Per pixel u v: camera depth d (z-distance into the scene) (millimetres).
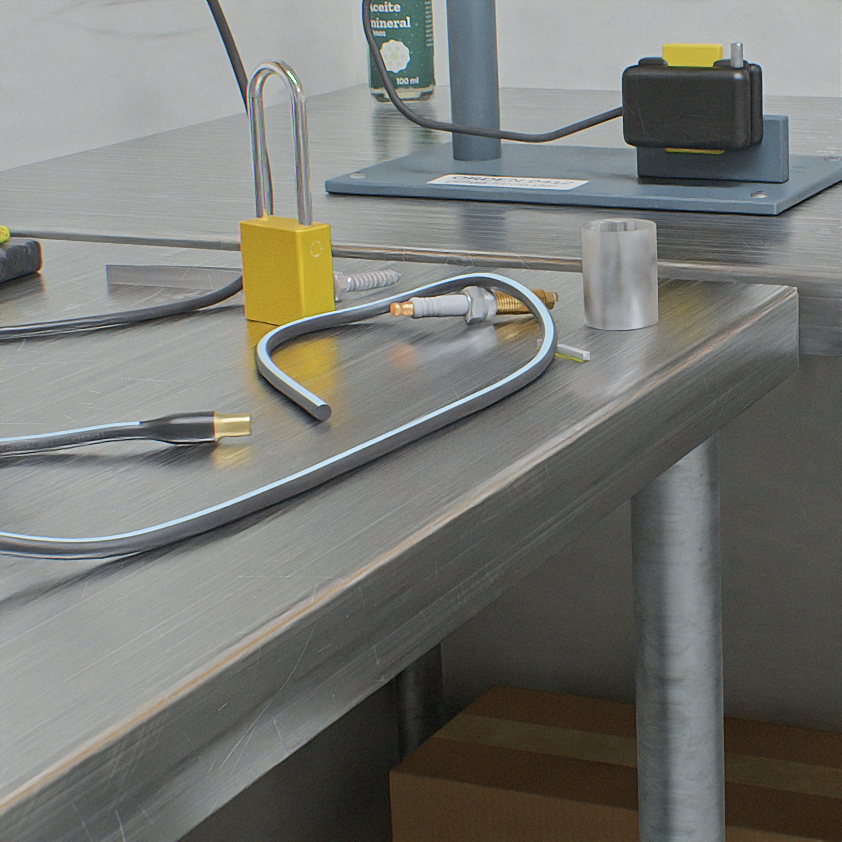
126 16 1506
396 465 722
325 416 777
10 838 483
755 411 1741
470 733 1692
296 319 917
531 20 1734
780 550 1762
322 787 1837
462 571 685
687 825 999
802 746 1658
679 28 1689
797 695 1787
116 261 1071
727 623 1796
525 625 1869
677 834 1000
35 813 490
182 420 746
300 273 910
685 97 1178
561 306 953
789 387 1726
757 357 938
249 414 753
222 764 562
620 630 1835
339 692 617
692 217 1157
